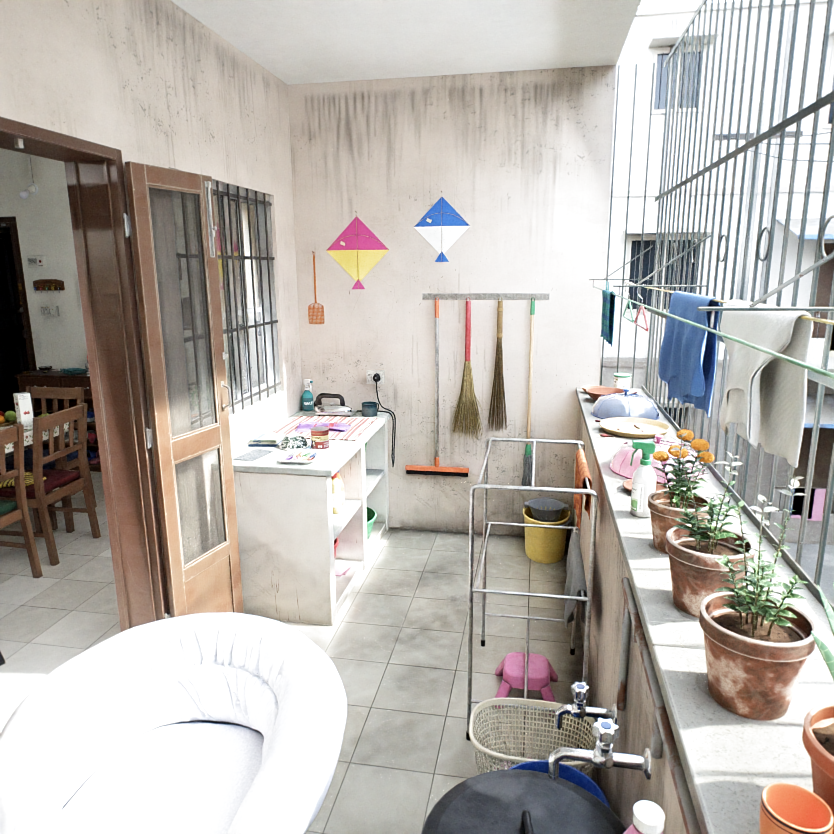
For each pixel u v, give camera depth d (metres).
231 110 3.173
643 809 0.846
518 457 4.098
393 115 3.781
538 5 2.711
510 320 3.919
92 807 1.570
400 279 3.985
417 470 4.197
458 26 2.941
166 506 2.630
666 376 2.257
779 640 1.041
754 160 1.949
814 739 0.812
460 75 3.669
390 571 3.739
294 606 3.184
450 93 3.699
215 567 2.958
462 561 3.858
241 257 3.364
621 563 1.824
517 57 3.383
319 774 1.457
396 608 3.332
